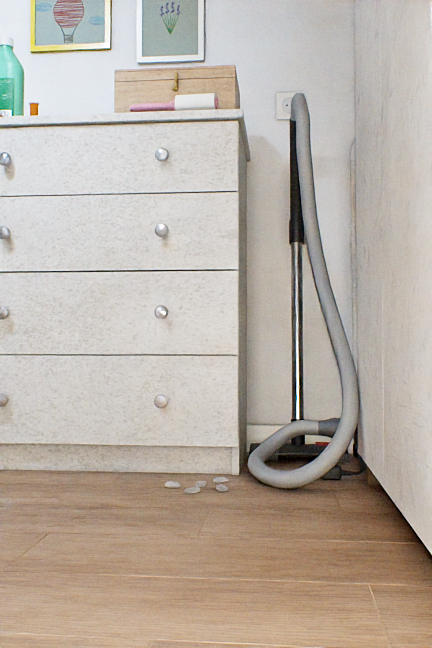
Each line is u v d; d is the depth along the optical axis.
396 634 0.732
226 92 1.736
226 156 1.656
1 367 1.691
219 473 1.659
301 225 1.974
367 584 0.888
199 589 0.868
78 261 1.682
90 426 1.663
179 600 0.830
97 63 2.115
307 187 1.725
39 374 1.681
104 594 0.850
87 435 1.662
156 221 1.667
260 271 2.039
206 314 1.646
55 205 1.694
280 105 2.045
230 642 0.712
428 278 0.800
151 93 1.755
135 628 0.747
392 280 1.058
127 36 2.109
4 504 1.335
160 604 0.817
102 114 1.679
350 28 2.042
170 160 1.670
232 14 2.079
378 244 1.209
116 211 1.678
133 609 0.801
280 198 2.042
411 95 0.900
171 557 1.000
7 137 1.714
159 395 1.620
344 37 2.042
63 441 1.668
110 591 0.860
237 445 1.626
